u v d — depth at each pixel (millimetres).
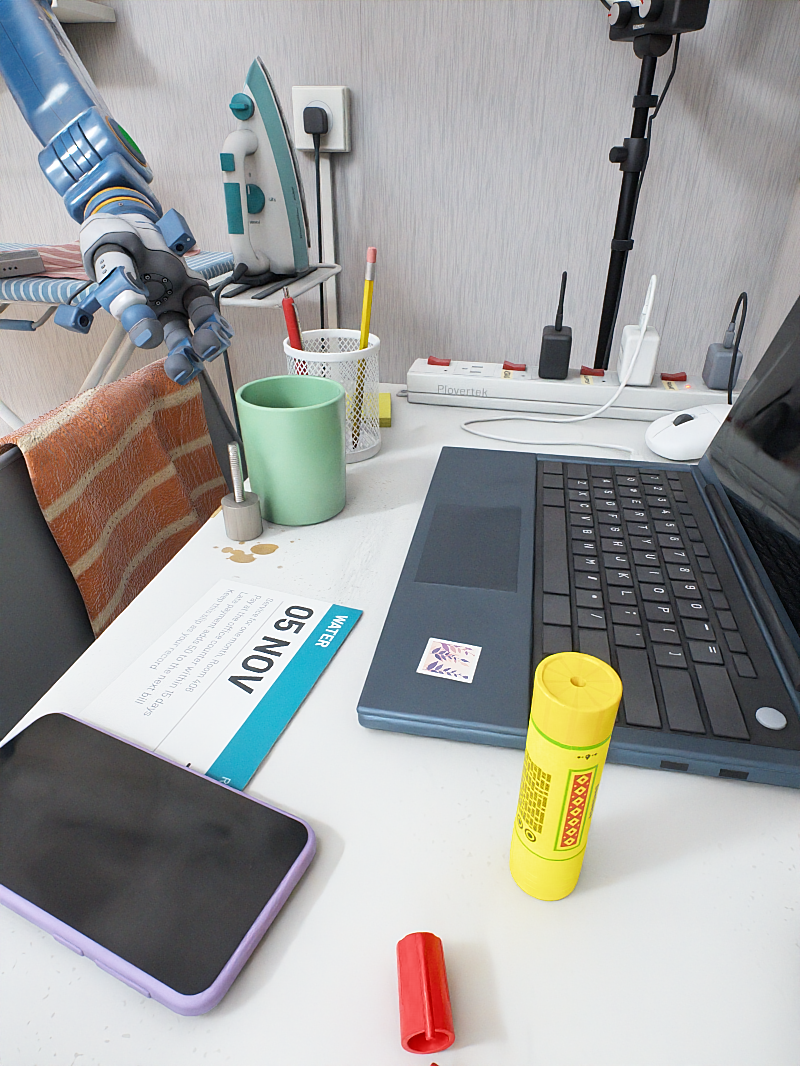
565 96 1022
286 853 255
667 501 498
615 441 638
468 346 1243
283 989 226
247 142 880
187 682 349
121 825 265
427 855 269
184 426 652
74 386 1456
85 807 272
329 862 266
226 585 425
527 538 449
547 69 1010
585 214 1097
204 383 677
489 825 281
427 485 554
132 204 537
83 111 582
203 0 1053
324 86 1057
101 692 346
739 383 683
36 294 899
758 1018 220
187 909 237
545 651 352
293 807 287
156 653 369
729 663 347
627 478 531
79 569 526
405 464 589
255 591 419
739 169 1025
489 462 553
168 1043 213
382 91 1066
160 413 627
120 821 266
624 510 486
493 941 240
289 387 510
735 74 970
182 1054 210
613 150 834
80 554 523
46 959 234
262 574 440
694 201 1058
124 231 494
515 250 1145
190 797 276
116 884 244
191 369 526
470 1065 208
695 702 321
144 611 405
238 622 392
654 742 298
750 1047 213
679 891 257
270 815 270
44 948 237
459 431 656
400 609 380
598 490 513
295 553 462
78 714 332
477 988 227
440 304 1215
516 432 655
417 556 428
